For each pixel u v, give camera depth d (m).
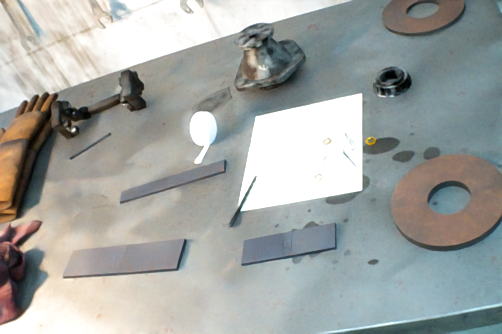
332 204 0.736
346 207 0.723
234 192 0.824
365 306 0.611
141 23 1.217
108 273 0.796
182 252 0.775
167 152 0.958
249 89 0.951
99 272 0.805
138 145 1.008
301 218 0.739
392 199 0.688
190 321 0.689
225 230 0.777
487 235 0.607
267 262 0.710
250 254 0.723
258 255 0.716
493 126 0.718
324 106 0.881
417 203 0.669
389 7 1.004
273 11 1.168
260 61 0.935
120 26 1.227
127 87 1.048
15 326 0.800
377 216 0.693
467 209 0.633
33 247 0.920
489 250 0.595
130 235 0.845
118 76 1.237
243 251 0.731
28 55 1.302
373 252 0.658
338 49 0.979
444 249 0.617
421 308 0.582
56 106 1.094
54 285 0.832
